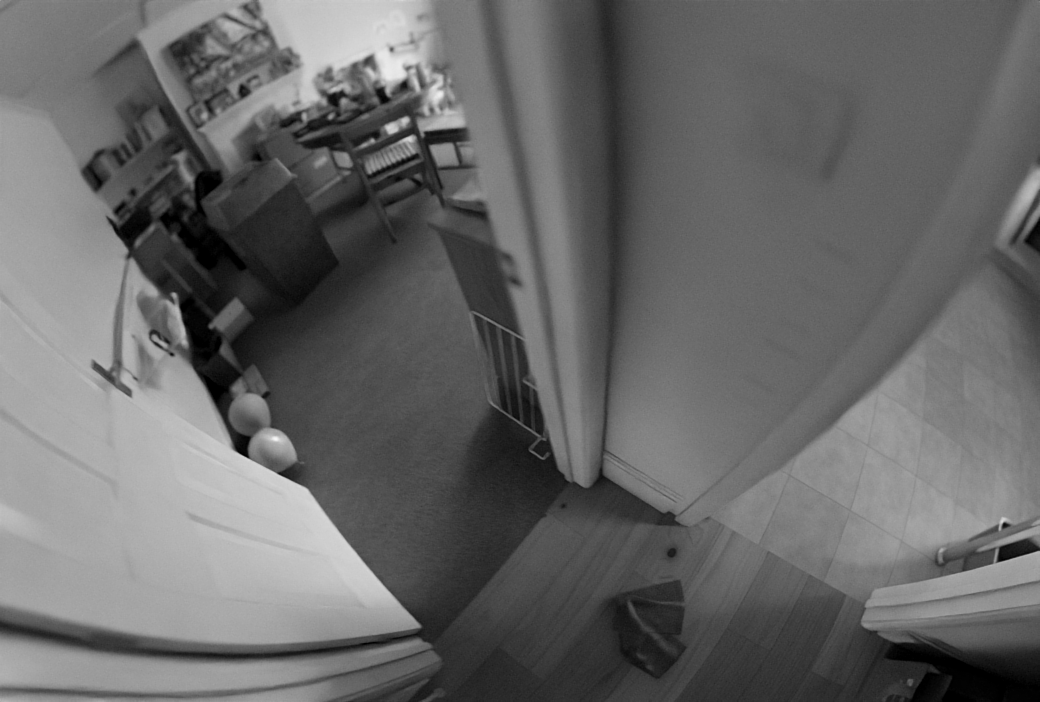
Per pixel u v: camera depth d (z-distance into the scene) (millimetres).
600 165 339
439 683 925
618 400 811
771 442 515
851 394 344
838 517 984
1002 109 68
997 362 1028
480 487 1324
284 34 2299
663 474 953
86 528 267
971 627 318
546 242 421
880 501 958
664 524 1134
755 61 204
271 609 548
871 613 714
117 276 1492
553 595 1064
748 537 1042
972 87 83
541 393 816
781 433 483
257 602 542
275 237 1823
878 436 1097
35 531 167
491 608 1065
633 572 1063
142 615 258
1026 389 861
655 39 242
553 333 576
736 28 192
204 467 787
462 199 874
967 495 797
